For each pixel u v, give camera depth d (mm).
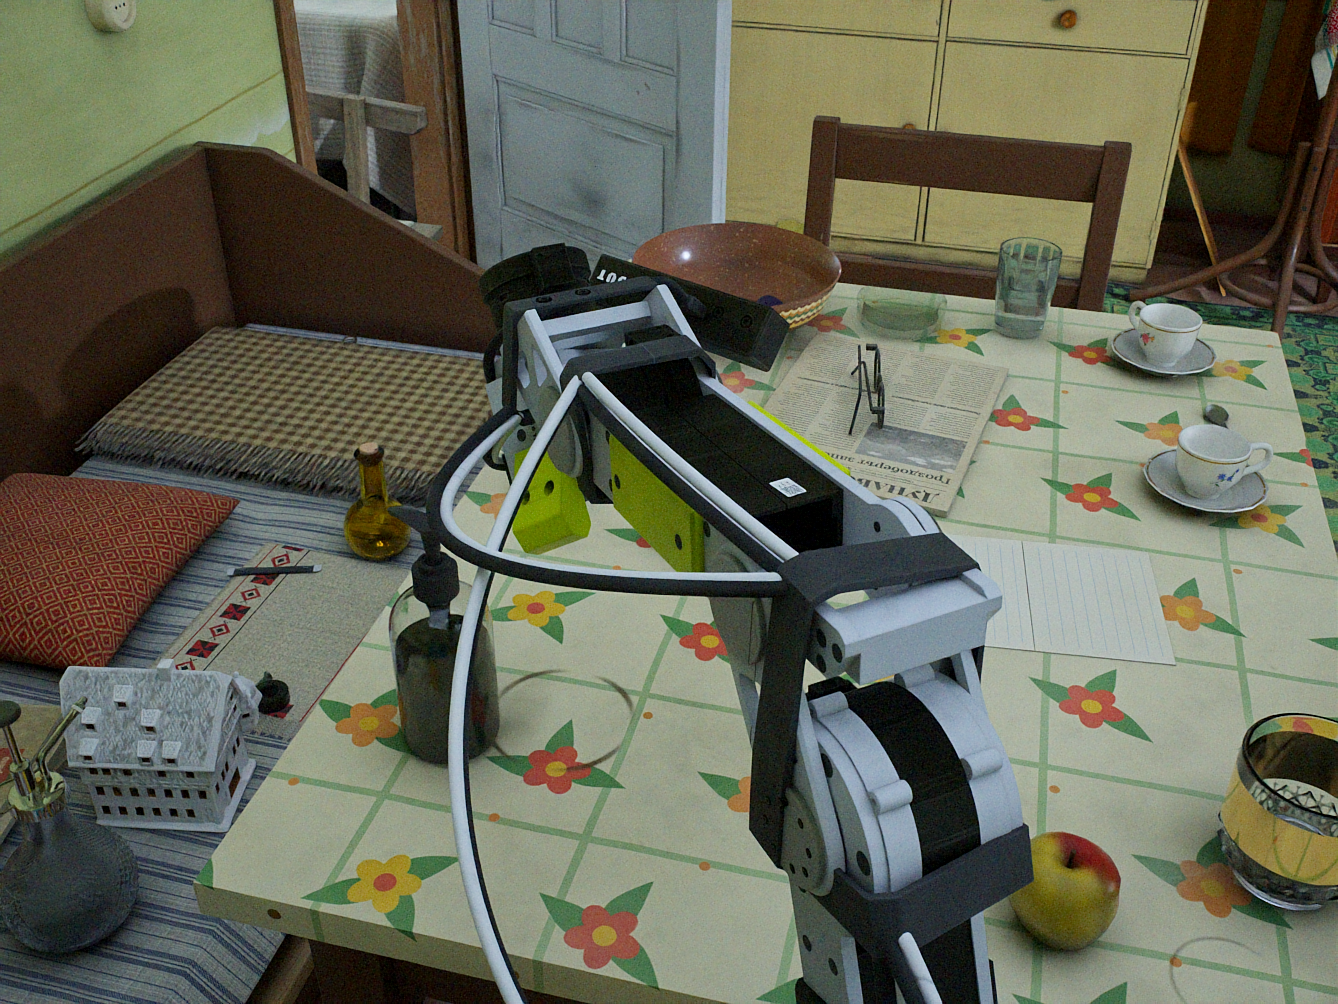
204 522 1629
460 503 1207
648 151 2821
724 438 584
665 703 990
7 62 1721
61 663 1427
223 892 846
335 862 863
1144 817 901
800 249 1547
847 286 1598
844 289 1591
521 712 981
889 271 1812
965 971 526
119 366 1952
